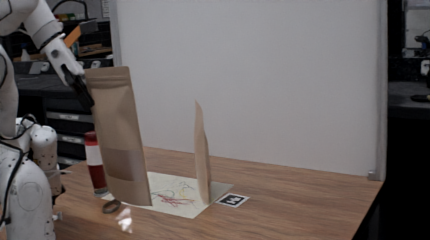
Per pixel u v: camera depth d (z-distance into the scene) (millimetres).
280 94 1748
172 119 2086
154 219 1411
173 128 2093
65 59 1016
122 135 1003
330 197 1467
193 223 1365
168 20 1986
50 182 1322
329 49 1600
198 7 1883
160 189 1654
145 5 2044
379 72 1484
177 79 2022
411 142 2366
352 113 1598
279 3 1674
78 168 1956
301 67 1676
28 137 1212
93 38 8997
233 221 1359
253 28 1757
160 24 2016
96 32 9058
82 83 1096
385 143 1538
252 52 1781
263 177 1695
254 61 1784
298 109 1717
